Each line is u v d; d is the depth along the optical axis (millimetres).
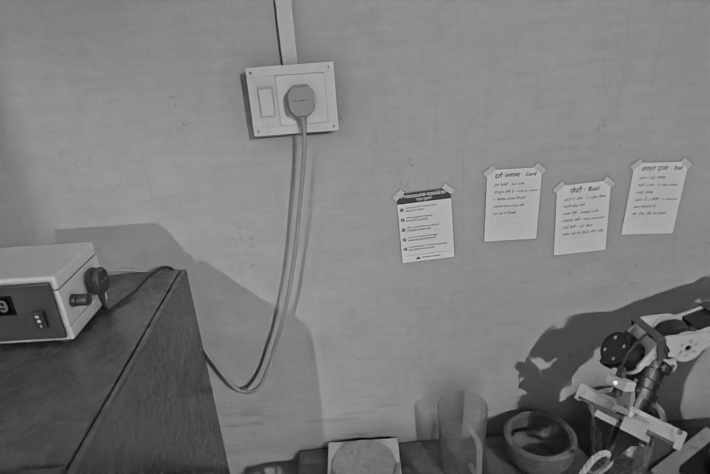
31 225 1063
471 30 950
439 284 1147
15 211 1050
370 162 1038
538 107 1008
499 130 1022
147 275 980
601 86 998
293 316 1166
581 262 1139
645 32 963
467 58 969
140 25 928
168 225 1073
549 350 1223
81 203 1048
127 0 912
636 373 987
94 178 1030
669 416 1312
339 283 1138
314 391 1245
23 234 1069
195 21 929
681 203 1094
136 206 1055
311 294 1146
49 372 757
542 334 1206
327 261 1117
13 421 668
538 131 1025
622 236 1118
